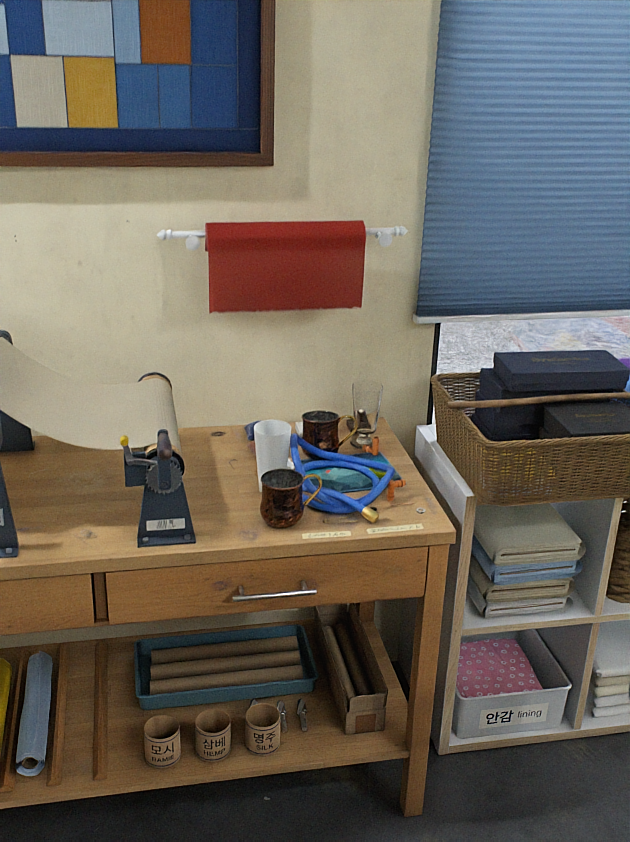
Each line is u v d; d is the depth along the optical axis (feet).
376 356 7.943
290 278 7.135
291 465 7.191
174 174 7.023
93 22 6.470
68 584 6.068
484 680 8.445
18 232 6.978
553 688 8.133
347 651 8.180
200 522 6.455
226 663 7.973
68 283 7.200
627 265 7.930
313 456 7.272
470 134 7.216
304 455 7.429
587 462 6.916
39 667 7.750
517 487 6.932
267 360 7.769
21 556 6.012
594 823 7.551
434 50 7.019
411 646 8.767
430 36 6.973
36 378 6.682
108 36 6.525
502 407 7.424
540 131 7.325
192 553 6.128
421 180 7.401
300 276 7.146
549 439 6.763
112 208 7.037
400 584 6.575
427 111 7.192
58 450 7.382
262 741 7.145
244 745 7.305
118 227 7.102
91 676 7.978
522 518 7.839
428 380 8.130
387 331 7.869
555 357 7.569
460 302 7.768
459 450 7.339
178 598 6.271
